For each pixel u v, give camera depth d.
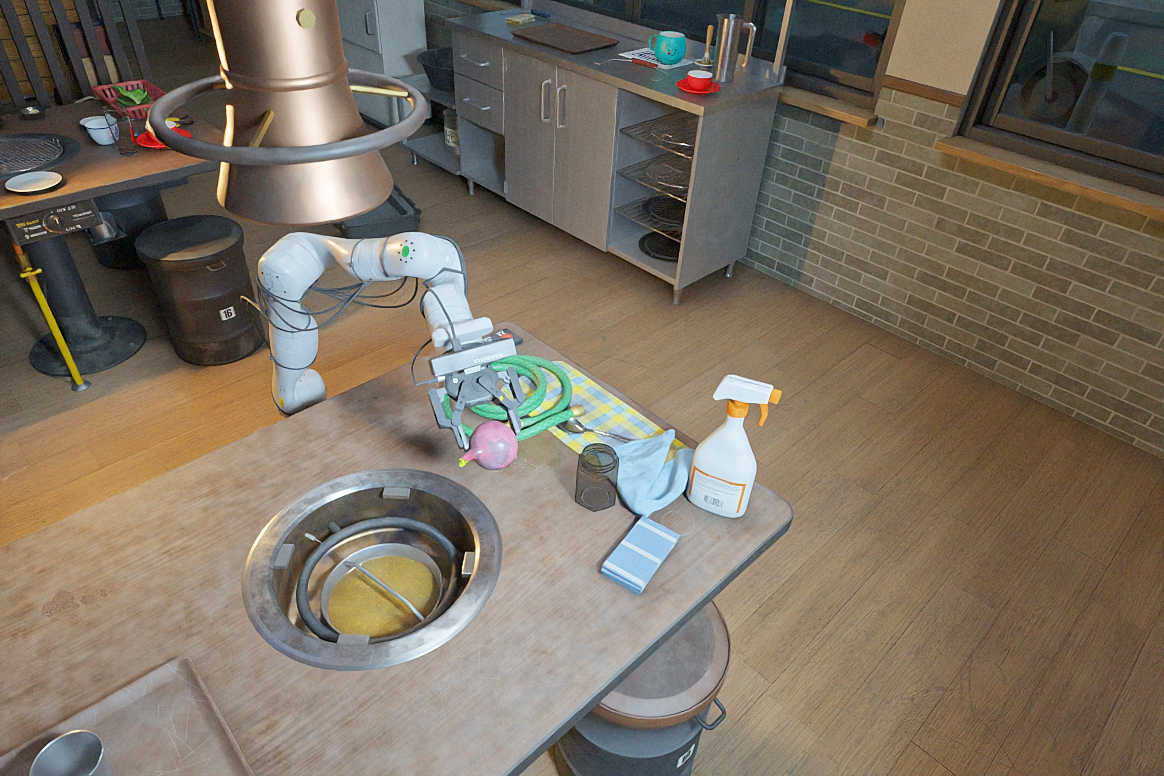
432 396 1.119
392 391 1.508
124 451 2.350
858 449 2.519
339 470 1.327
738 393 1.144
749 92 2.769
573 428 1.435
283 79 0.683
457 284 1.178
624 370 2.808
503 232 3.644
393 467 1.339
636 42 3.266
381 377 1.542
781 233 3.295
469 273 3.318
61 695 0.982
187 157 2.381
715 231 3.077
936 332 2.963
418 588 1.272
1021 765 1.700
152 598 1.104
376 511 1.340
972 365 2.909
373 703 0.993
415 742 0.955
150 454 2.346
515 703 1.002
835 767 1.676
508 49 3.233
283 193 0.724
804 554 2.153
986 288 2.751
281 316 1.327
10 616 1.069
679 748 1.424
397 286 3.203
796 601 2.023
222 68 0.701
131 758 0.920
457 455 1.371
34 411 2.476
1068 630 1.991
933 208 2.772
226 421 2.482
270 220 0.732
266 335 2.877
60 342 2.465
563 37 3.260
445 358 1.060
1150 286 2.380
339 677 1.020
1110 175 2.373
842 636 1.945
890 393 2.772
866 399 2.737
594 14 3.408
